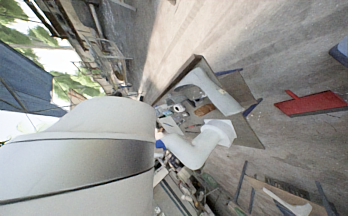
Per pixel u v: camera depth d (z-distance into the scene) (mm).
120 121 55
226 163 1633
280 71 590
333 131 566
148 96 2747
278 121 742
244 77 748
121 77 2820
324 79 493
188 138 2266
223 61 796
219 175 2121
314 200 872
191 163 222
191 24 822
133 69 2445
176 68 1258
